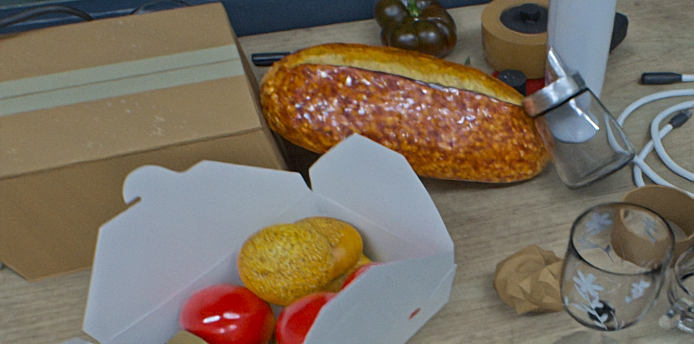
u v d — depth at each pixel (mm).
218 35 552
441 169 583
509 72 658
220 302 467
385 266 393
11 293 551
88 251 550
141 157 484
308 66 530
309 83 532
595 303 383
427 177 596
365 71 536
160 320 486
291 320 440
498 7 721
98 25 552
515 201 634
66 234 525
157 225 445
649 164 670
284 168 562
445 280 508
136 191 420
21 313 541
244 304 476
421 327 551
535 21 714
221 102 507
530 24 711
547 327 556
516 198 636
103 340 455
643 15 814
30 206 489
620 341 552
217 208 478
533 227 617
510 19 714
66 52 531
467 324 554
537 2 728
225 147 503
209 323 463
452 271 508
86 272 566
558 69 570
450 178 600
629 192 583
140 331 476
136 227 433
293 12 750
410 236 513
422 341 543
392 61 555
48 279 560
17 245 517
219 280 513
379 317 444
